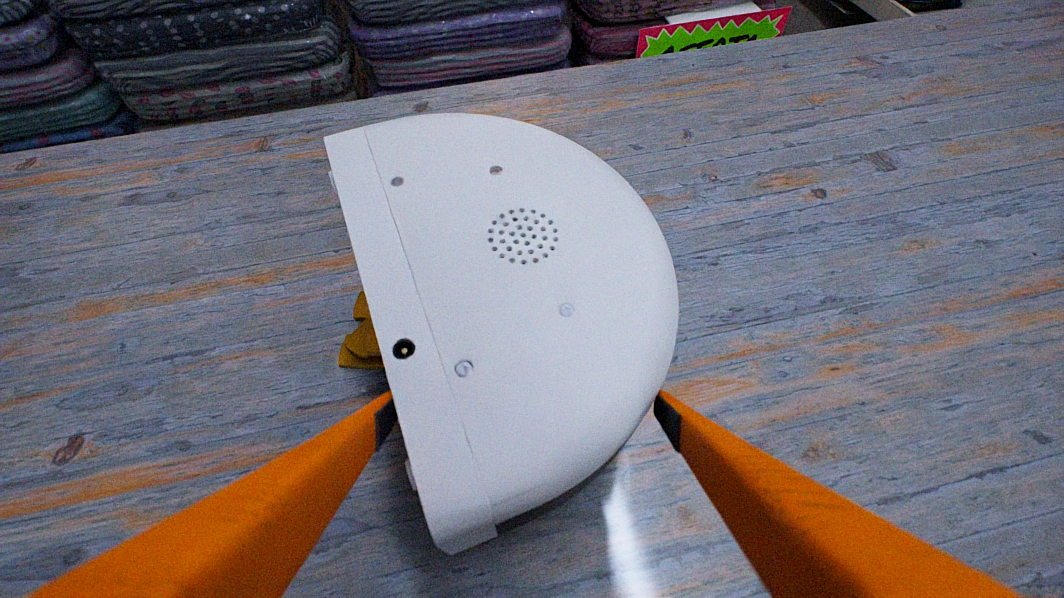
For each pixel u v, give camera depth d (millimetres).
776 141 412
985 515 239
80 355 310
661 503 247
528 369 159
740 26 773
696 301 319
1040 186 371
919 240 343
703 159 401
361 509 250
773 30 792
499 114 447
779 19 779
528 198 198
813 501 89
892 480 250
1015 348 292
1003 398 274
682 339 302
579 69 488
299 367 300
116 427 280
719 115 436
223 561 74
